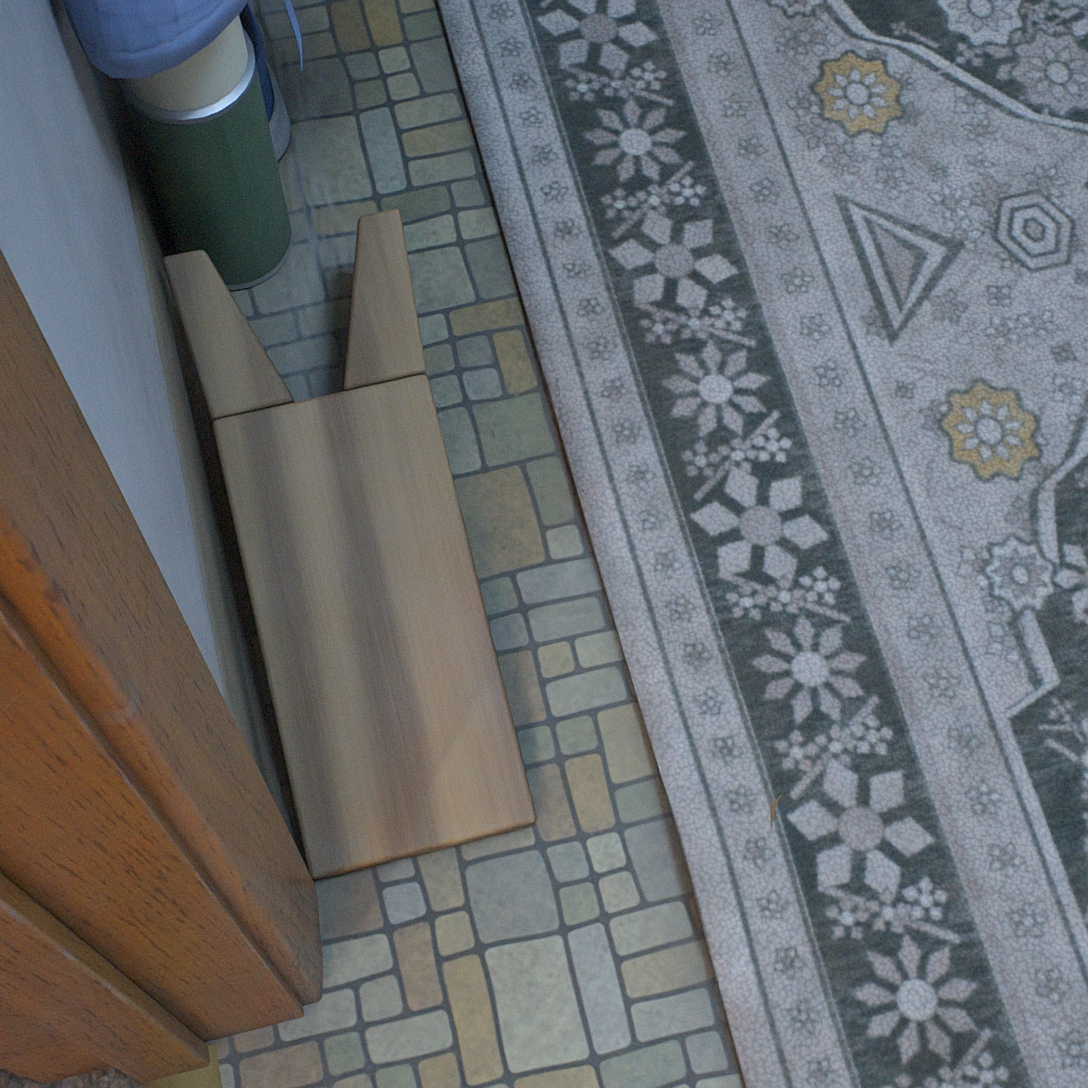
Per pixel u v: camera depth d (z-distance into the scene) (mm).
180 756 468
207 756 511
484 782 819
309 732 821
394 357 868
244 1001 729
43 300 482
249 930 639
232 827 553
